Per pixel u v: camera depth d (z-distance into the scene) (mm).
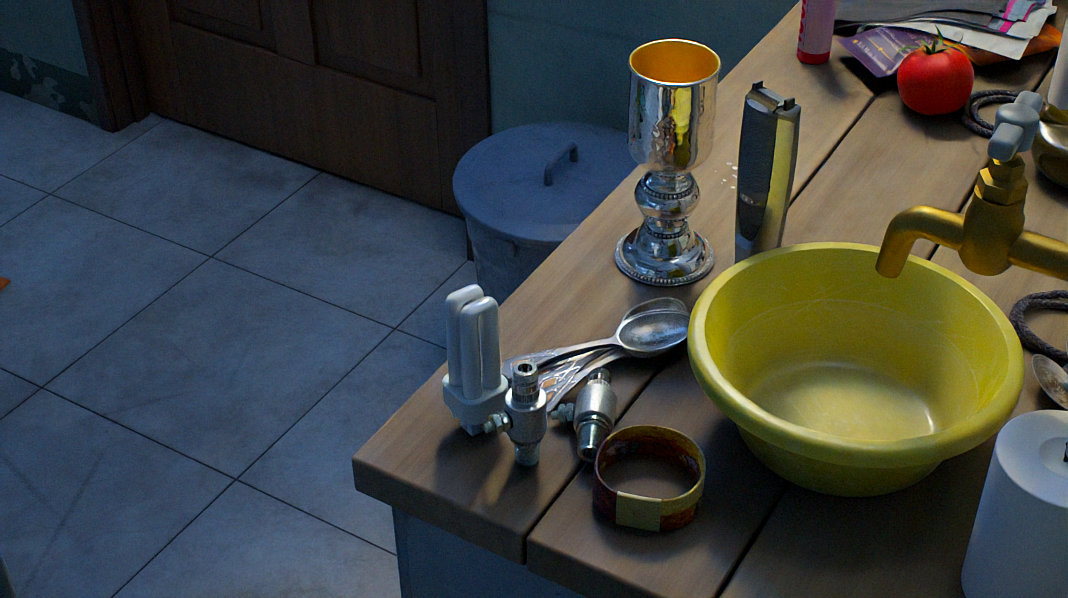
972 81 1167
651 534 825
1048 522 707
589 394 885
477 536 852
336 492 2026
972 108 1193
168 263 2472
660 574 801
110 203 2623
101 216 2590
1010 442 734
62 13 2717
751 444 853
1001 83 1237
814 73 1256
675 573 801
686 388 926
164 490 2034
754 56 1282
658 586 794
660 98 929
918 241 1052
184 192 2649
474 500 849
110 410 2171
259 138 2738
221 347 2288
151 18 2715
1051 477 714
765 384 922
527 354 933
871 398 910
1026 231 751
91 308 2374
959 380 879
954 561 806
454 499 850
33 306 2381
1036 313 983
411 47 2403
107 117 2800
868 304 923
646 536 824
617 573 802
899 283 911
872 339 928
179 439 2118
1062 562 719
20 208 2614
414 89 2462
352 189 2649
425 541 899
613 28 2050
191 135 2811
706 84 929
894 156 1146
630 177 1127
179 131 2824
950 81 1154
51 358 2272
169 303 2381
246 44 2621
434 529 886
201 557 1932
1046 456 728
